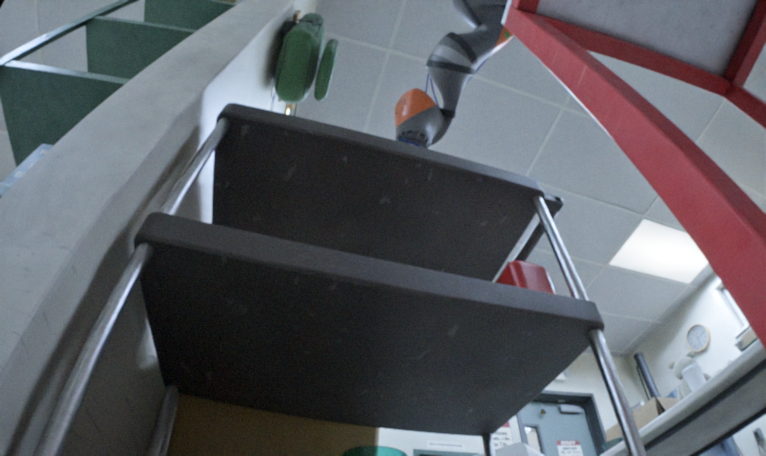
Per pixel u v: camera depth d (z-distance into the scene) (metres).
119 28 1.027
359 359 0.674
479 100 2.634
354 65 2.480
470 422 0.845
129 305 0.587
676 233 3.385
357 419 0.826
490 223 0.965
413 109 1.158
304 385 0.733
